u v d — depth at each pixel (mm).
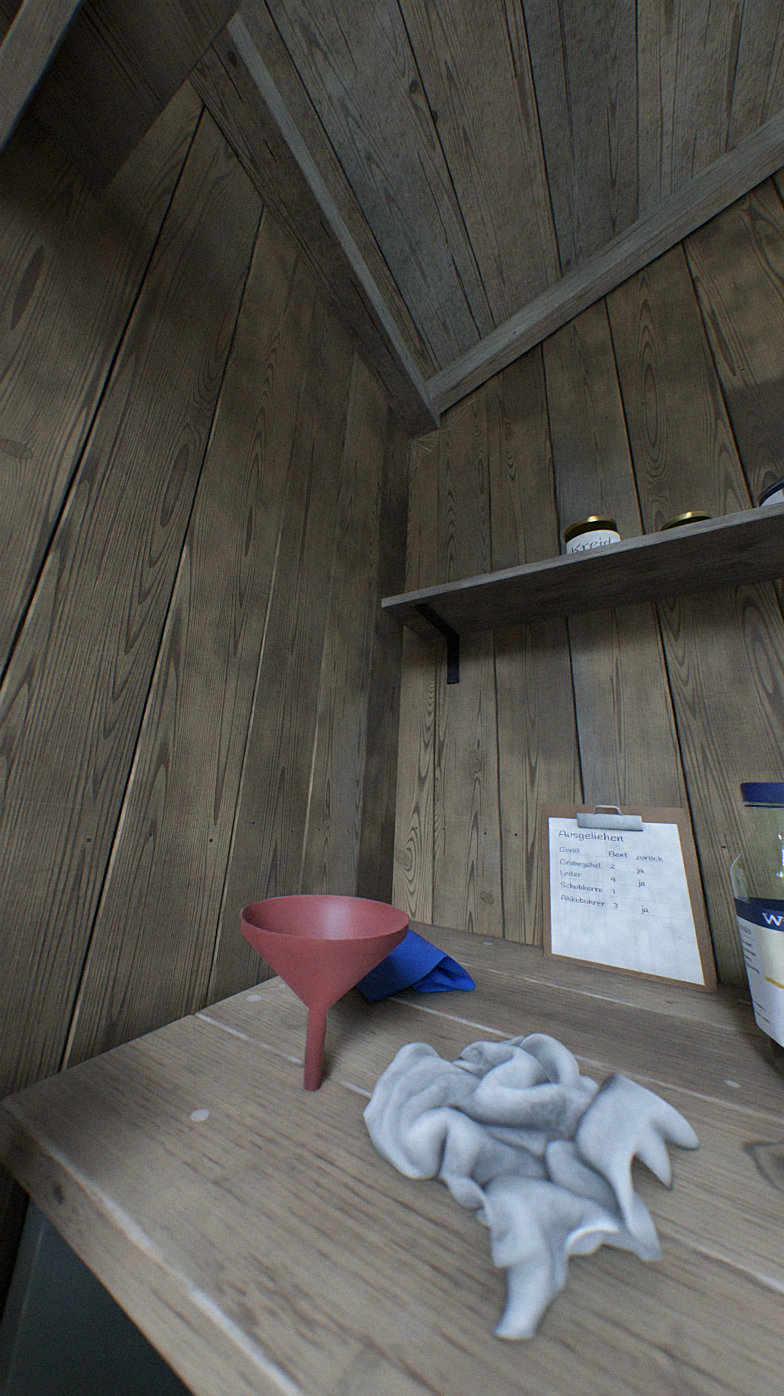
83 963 321
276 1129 238
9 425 318
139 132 363
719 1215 199
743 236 734
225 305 530
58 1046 301
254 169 591
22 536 317
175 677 413
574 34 597
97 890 334
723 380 680
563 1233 171
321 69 577
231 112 542
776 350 651
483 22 573
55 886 310
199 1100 258
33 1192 216
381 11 549
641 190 763
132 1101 255
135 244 429
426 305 847
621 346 797
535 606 668
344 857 611
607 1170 183
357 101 608
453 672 771
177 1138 229
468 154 677
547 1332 151
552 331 880
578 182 735
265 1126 240
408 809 744
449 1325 152
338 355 762
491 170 699
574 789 618
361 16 549
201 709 434
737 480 626
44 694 318
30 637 314
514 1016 379
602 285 825
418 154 665
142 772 374
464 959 514
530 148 686
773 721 525
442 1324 152
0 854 286
